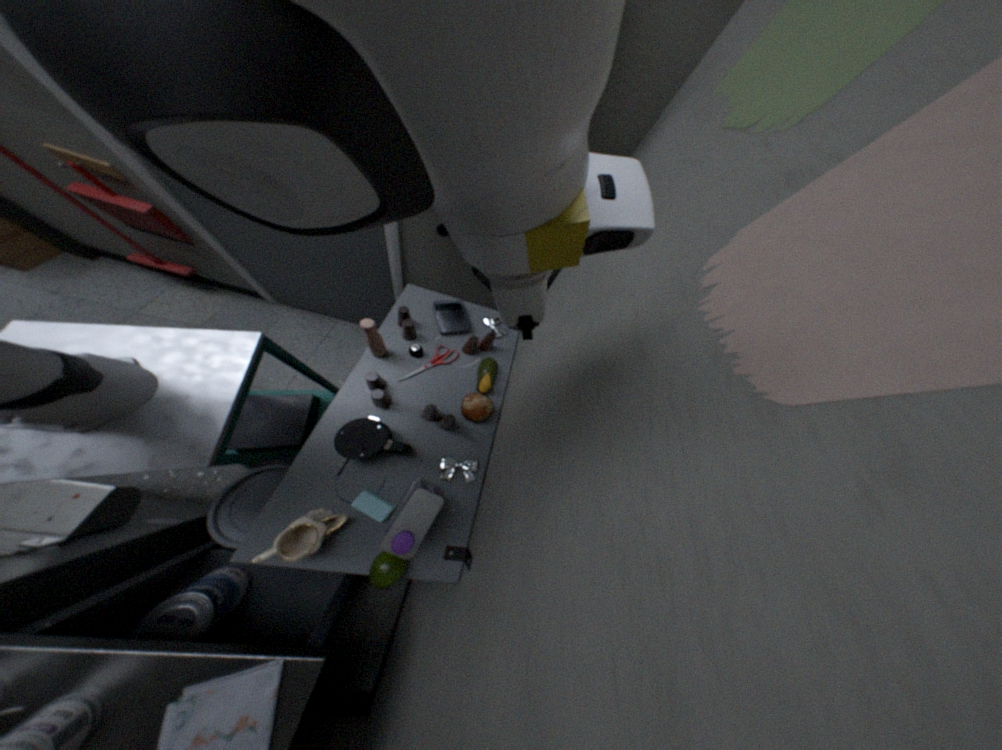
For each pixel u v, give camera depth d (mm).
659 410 234
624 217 140
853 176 163
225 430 528
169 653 465
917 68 153
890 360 122
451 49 58
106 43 56
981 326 103
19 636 443
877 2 189
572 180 112
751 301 193
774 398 158
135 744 415
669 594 171
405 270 1058
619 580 208
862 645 102
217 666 473
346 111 66
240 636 802
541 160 91
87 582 633
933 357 111
